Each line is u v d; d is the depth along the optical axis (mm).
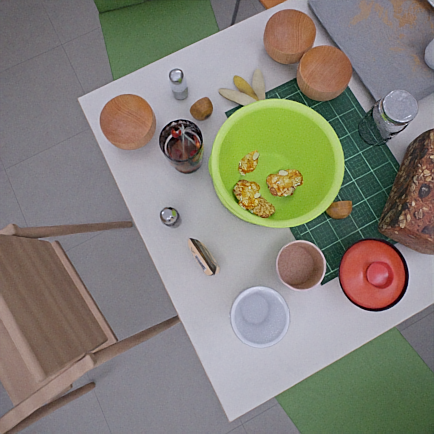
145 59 1086
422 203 584
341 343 653
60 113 1551
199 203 709
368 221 696
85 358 633
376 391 891
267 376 642
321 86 741
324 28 789
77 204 1467
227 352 651
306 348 652
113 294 1392
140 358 1343
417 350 1342
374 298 604
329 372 900
